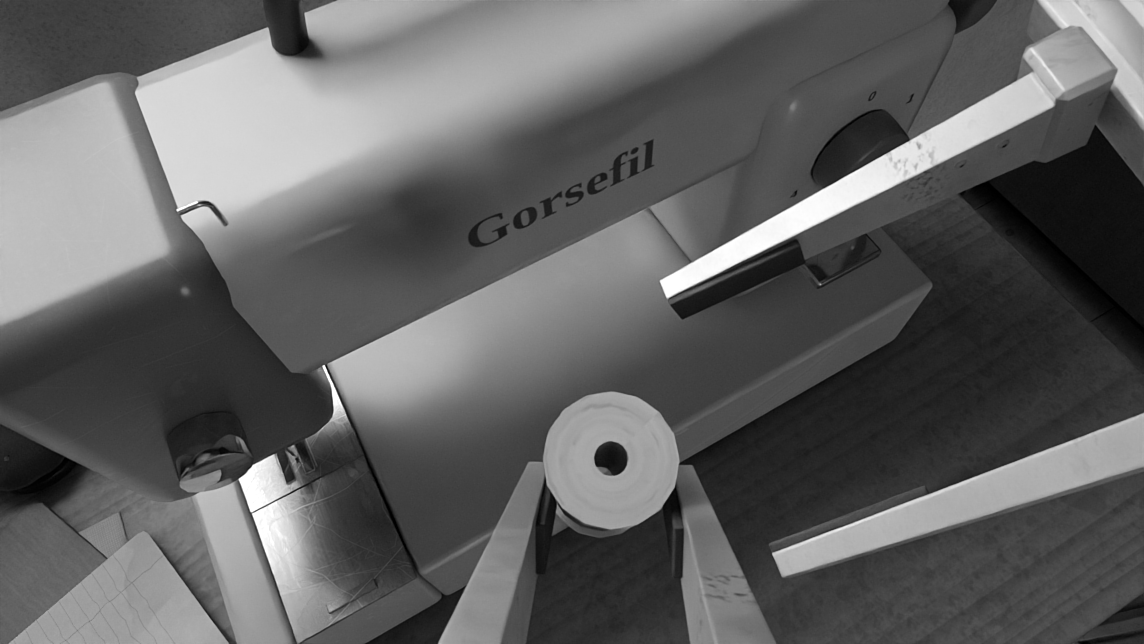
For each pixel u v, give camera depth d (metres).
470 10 0.254
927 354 0.483
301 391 0.277
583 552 0.433
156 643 0.411
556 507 0.183
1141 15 0.145
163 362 0.224
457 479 0.379
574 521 0.183
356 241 0.231
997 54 1.095
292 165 0.225
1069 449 0.136
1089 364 0.476
